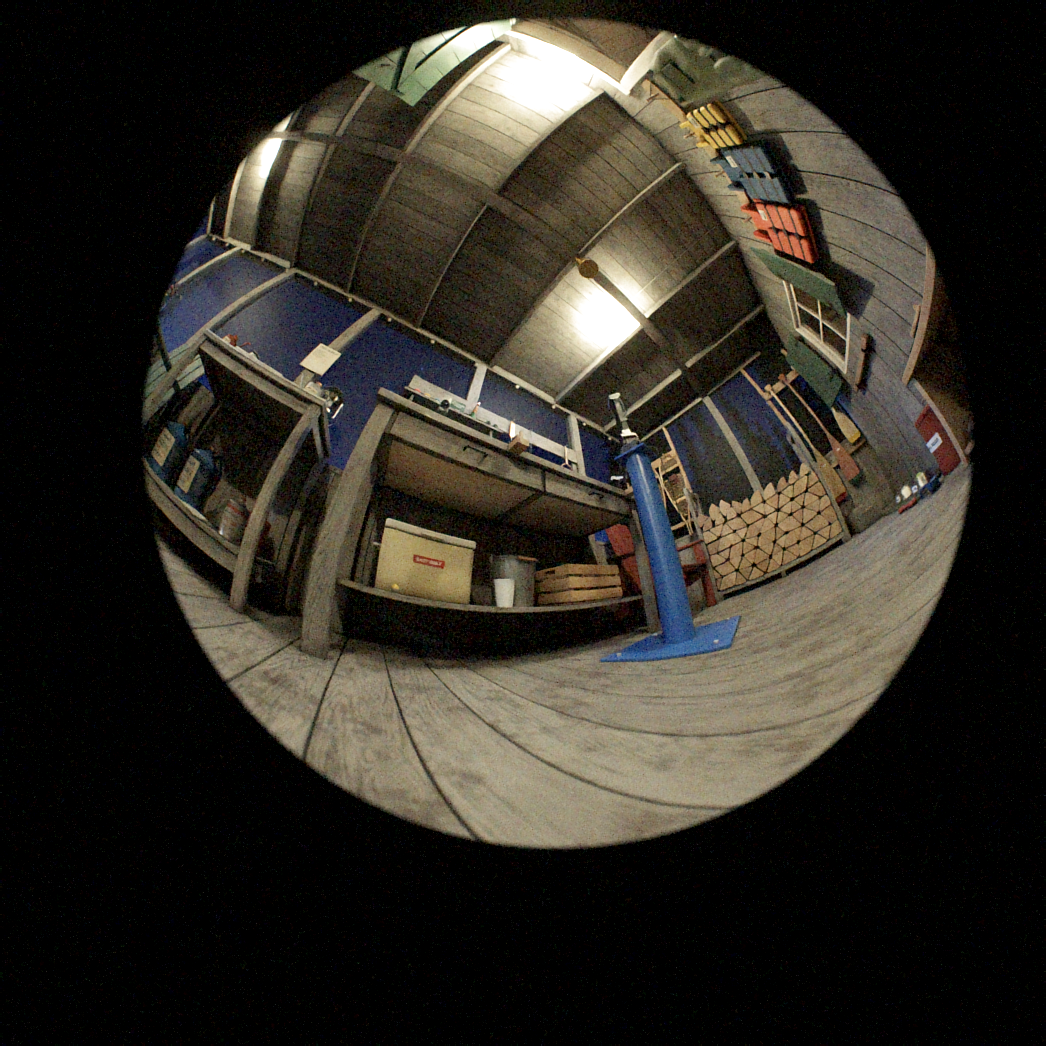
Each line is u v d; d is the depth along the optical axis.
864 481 0.851
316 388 0.632
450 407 1.429
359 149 0.446
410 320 1.781
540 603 1.053
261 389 0.420
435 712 0.190
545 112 0.615
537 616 1.139
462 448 0.889
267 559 0.396
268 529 0.419
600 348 2.229
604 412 2.902
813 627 0.204
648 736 0.130
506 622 1.011
